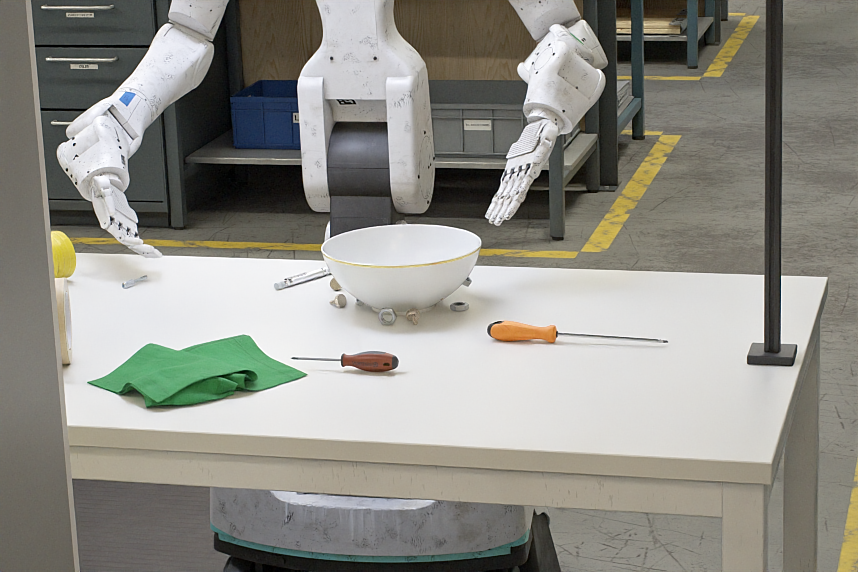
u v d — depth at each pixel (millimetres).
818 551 4257
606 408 2719
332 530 3708
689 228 6687
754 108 8407
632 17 7818
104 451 2742
